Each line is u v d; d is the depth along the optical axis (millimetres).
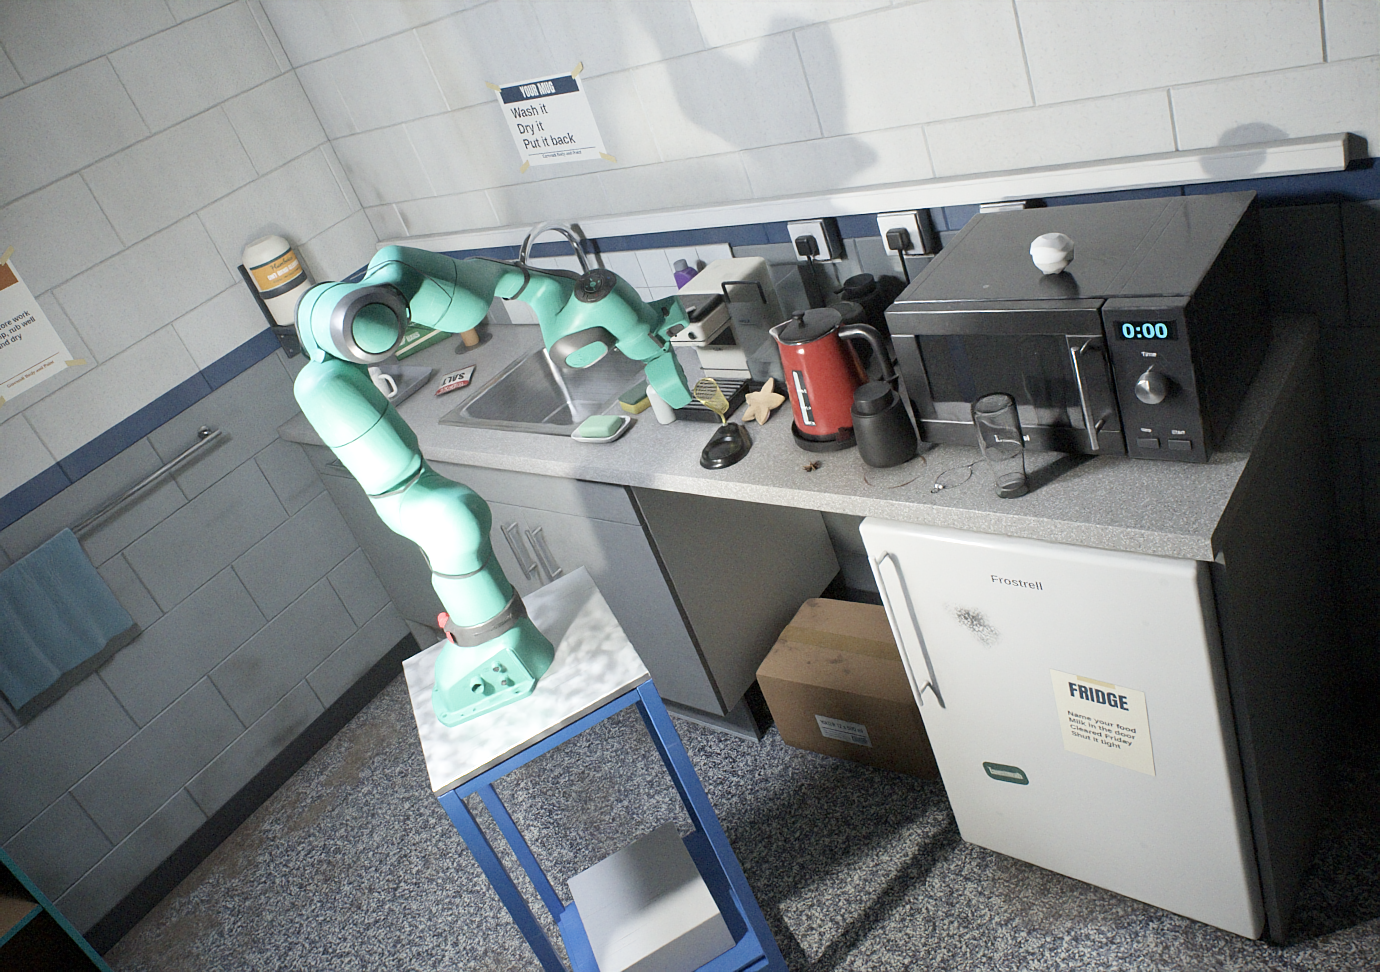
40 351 2741
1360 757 2119
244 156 3095
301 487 3282
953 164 2064
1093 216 1785
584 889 2205
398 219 3300
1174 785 1764
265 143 3138
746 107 2282
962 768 2088
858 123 2139
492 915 2567
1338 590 2030
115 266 2861
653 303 1873
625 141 2546
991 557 1726
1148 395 1537
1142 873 1938
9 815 2752
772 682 2563
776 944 2039
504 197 2934
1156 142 1813
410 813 2973
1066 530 1602
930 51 1964
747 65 2221
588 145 2626
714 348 2305
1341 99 1616
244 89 3085
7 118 2660
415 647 3604
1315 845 2005
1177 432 1568
